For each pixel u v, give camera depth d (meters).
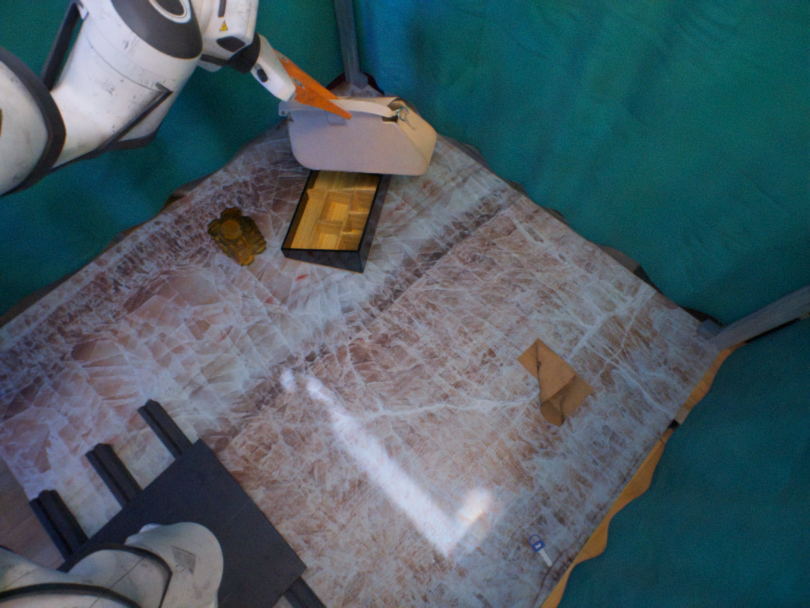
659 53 0.630
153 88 0.446
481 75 0.915
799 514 0.436
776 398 0.623
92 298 0.940
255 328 0.912
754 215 0.687
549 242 0.990
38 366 0.882
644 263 0.953
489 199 1.036
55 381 0.870
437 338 0.902
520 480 0.796
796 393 0.591
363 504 0.782
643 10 0.609
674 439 0.798
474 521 0.770
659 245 0.890
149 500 0.752
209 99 0.941
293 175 1.065
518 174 1.030
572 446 0.819
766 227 0.682
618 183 0.826
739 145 0.649
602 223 0.929
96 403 0.853
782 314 0.736
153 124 0.495
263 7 0.897
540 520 0.771
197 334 0.907
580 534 0.762
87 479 0.799
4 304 0.914
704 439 0.709
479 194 1.041
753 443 0.595
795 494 0.475
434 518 0.772
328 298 0.938
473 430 0.831
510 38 0.793
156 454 0.816
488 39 0.841
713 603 0.447
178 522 0.739
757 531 0.460
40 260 0.898
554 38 0.731
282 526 0.768
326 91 0.702
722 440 0.663
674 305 0.929
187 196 1.042
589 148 0.839
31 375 0.875
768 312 0.745
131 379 0.871
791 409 0.569
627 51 0.664
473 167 1.073
